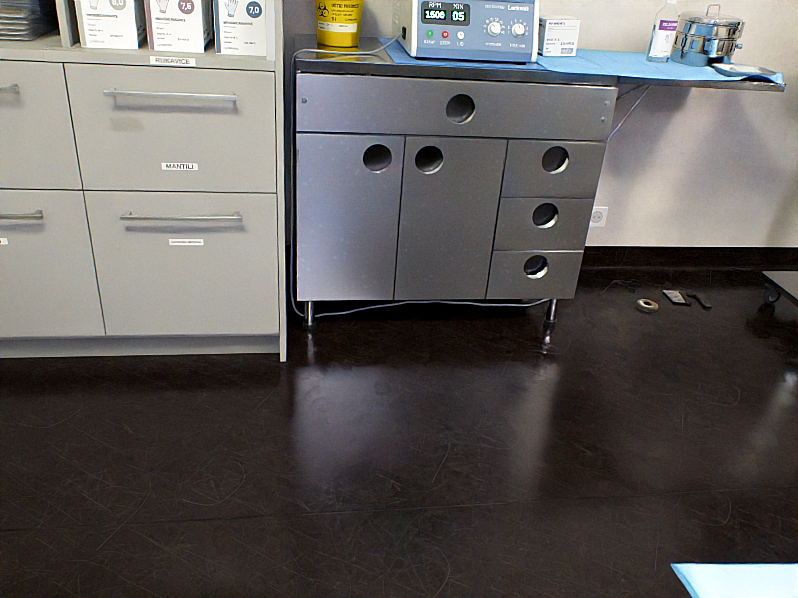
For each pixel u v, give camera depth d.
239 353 2.152
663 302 2.664
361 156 1.995
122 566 1.434
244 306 2.019
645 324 2.501
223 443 1.786
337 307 2.448
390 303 2.501
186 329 2.028
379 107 1.934
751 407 2.095
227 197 1.852
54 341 2.039
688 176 2.743
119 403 1.896
